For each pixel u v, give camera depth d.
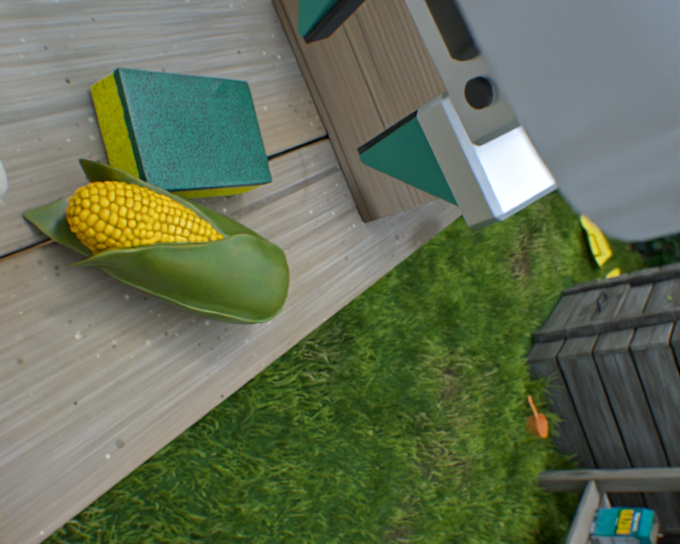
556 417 2.502
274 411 1.489
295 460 1.514
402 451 1.841
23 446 0.310
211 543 1.292
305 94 0.538
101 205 0.318
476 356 2.216
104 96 0.369
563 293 2.999
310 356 1.626
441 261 2.161
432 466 1.941
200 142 0.393
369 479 1.680
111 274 0.343
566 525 2.555
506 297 2.530
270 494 1.435
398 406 1.807
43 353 0.326
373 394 1.792
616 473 2.251
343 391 1.697
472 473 2.077
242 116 0.425
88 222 0.318
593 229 3.554
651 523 2.078
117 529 1.148
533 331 2.712
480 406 2.238
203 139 0.396
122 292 0.368
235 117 0.420
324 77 0.530
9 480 0.302
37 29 0.360
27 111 0.346
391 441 1.774
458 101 0.131
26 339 0.321
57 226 0.336
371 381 1.797
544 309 2.852
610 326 2.479
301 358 1.572
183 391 0.386
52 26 0.368
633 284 2.836
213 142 0.401
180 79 0.390
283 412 1.516
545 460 2.518
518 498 2.291
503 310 2.439
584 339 2.509
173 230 0.335
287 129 0.510
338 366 1.670
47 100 0.356
